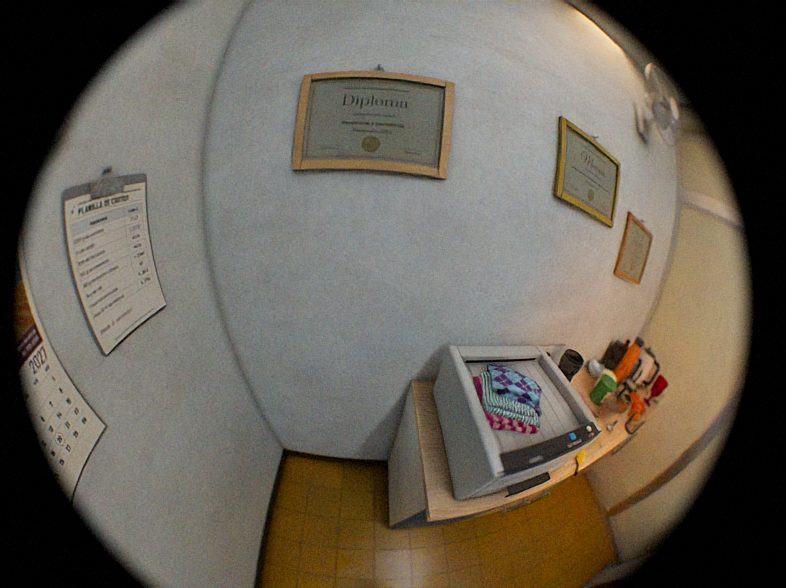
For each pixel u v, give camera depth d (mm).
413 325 620
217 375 561
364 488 983
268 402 819
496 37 186
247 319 607
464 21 167
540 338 662
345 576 442
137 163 158
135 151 136
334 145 385
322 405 809
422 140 381
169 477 229
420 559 558
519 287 563
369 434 928
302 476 993
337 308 591
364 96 324
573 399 388
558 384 461
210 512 310
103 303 151
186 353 420
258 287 555
